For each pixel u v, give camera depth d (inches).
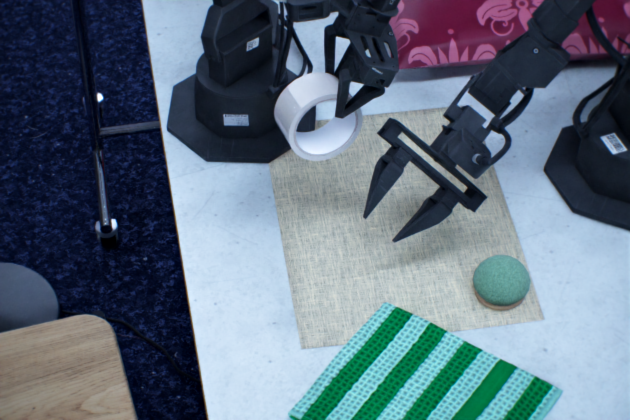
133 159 119.36
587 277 69.01
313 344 66.05
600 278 68.96
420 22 78.25
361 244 70.52
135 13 133.47
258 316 67.32
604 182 71.78
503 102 66.47
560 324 66.92
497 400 63.33
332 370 64.39
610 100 67.57
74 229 113.64
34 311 106.72
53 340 82.62
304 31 82.49
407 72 79.89
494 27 77.85
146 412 100.93
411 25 78.26
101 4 134.51
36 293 108.05
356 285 68.61
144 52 129.35
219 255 70.07
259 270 69.38
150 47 81.49
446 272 69.20
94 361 81.54
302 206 72.37
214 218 71.86
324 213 72.02
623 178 71.04
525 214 72.05
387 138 65.73
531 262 69.72
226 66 72.95
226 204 72.55
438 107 77.80
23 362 81.45
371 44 62.10
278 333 66.59
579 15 64.04
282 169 74.27
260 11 73.43
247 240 70.79
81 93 125.36
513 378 64.16
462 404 63.19
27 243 112.55
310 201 72.62
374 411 62.94
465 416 62.67
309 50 81.26
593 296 68.15
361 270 69.30
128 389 80.19
